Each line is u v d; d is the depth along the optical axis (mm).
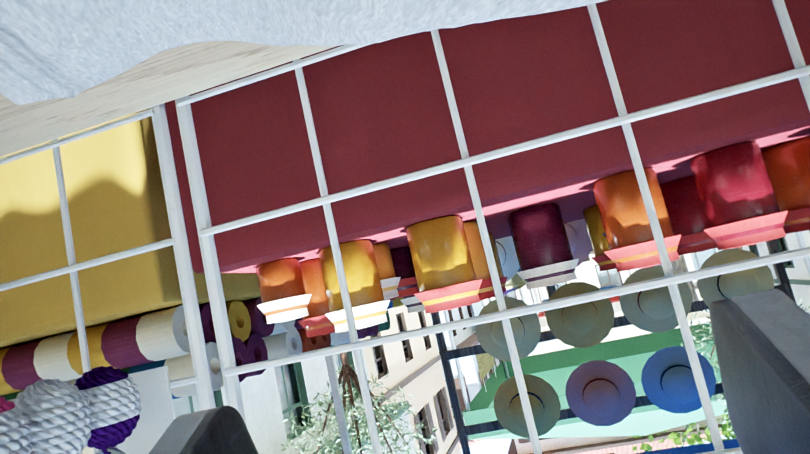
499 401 3103
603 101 731
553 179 743
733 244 750
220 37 213
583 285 3056
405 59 801
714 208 763
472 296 821
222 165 853
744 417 69
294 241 821
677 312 263
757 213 734
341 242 874
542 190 792
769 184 748
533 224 929
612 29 734
